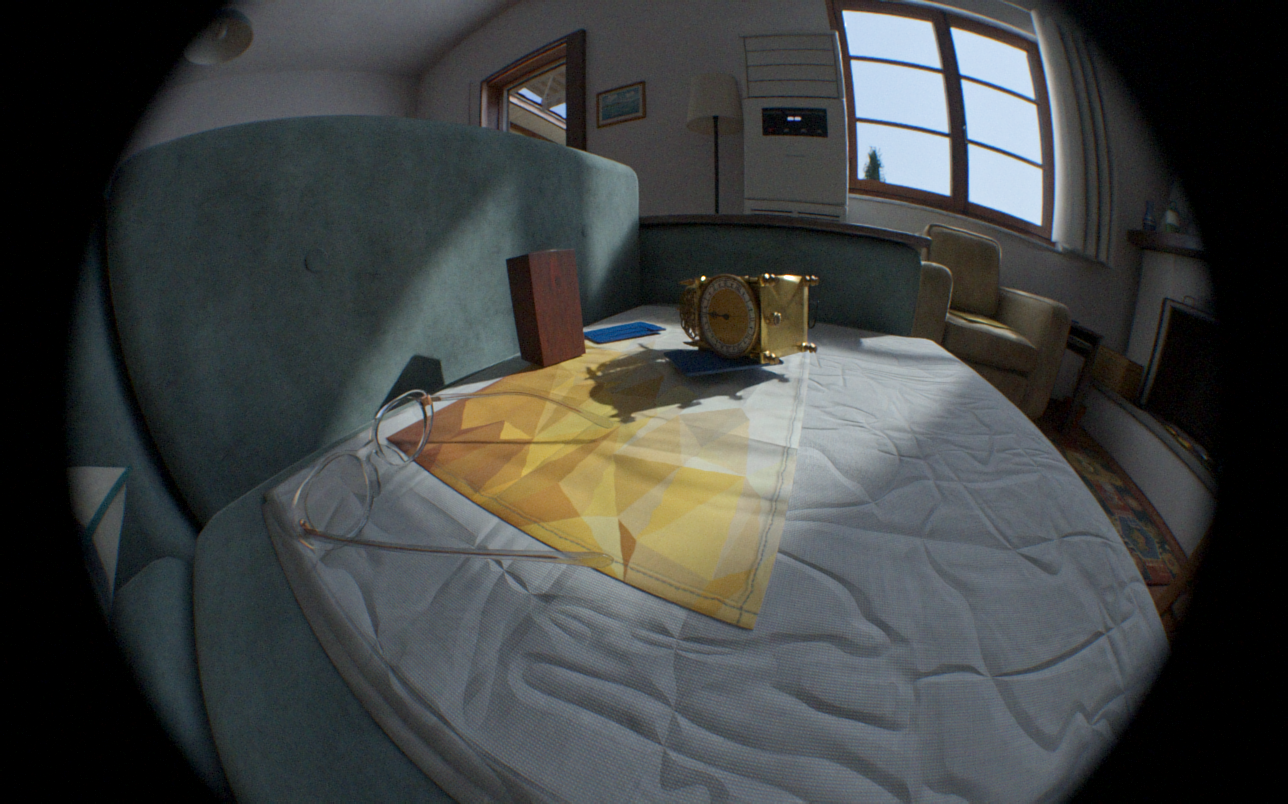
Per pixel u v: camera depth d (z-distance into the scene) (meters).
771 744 0.060
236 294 0.129
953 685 0.056
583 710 0.073
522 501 0.160
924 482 0.156
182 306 0.083
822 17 0.839
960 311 1.055
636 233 0.664
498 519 0.149
